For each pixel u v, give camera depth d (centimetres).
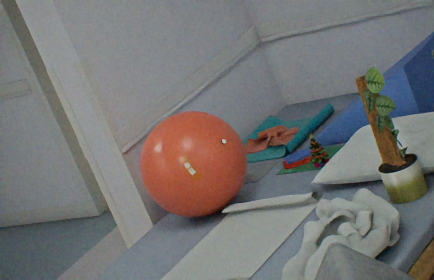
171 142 486.2
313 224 410.2
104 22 522.1
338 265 334.1
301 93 614.2
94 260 665.0
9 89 723.7
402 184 437.0
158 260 481.7
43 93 710.4
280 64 612.6
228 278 437.1
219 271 446.5
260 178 524.5
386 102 436.3
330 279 336.0
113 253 663.7
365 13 571.2
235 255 454.9
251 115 598.1
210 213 499.5
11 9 698.8
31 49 707.1
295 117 587.8
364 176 465.8
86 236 707.8
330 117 566.8
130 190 526.5
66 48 507.3
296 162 520.3
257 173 532.1
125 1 534.8
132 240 541.2
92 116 518.0
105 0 524.5
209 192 486.6
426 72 508.0
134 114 529.7
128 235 540.6
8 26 699.7
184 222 510.8
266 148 559.6
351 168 468.2
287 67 611.2
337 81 599.3
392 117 506.9
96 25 517.9
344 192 472.7
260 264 438.3
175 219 518.6
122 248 665.6
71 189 738.5
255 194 509.2
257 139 564.8
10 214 779.5
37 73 708.4
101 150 524.8
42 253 709.9
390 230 406.5
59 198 748.1
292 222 463.6
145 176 495.1
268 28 604.4
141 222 532.7
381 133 440.0
